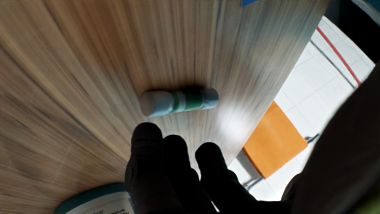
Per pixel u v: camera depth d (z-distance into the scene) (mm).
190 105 120
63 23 55
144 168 74
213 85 144
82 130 103
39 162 101
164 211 59
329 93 1153
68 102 82
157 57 92
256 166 895
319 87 1171
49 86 69
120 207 183
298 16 128
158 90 114
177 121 160
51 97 74
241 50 126
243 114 247
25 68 57
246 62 143
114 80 88
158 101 103
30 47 53
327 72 1225
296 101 1125
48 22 51
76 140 106
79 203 163
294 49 172
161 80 108
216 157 103
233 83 160
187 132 191
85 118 97
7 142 75
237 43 118
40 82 65
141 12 68
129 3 63
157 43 85
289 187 88
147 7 68
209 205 78
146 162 76
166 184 69
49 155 102
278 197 899
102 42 69
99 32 65
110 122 112
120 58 80
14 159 86
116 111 107
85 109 92
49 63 62
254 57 144
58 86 72
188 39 93
